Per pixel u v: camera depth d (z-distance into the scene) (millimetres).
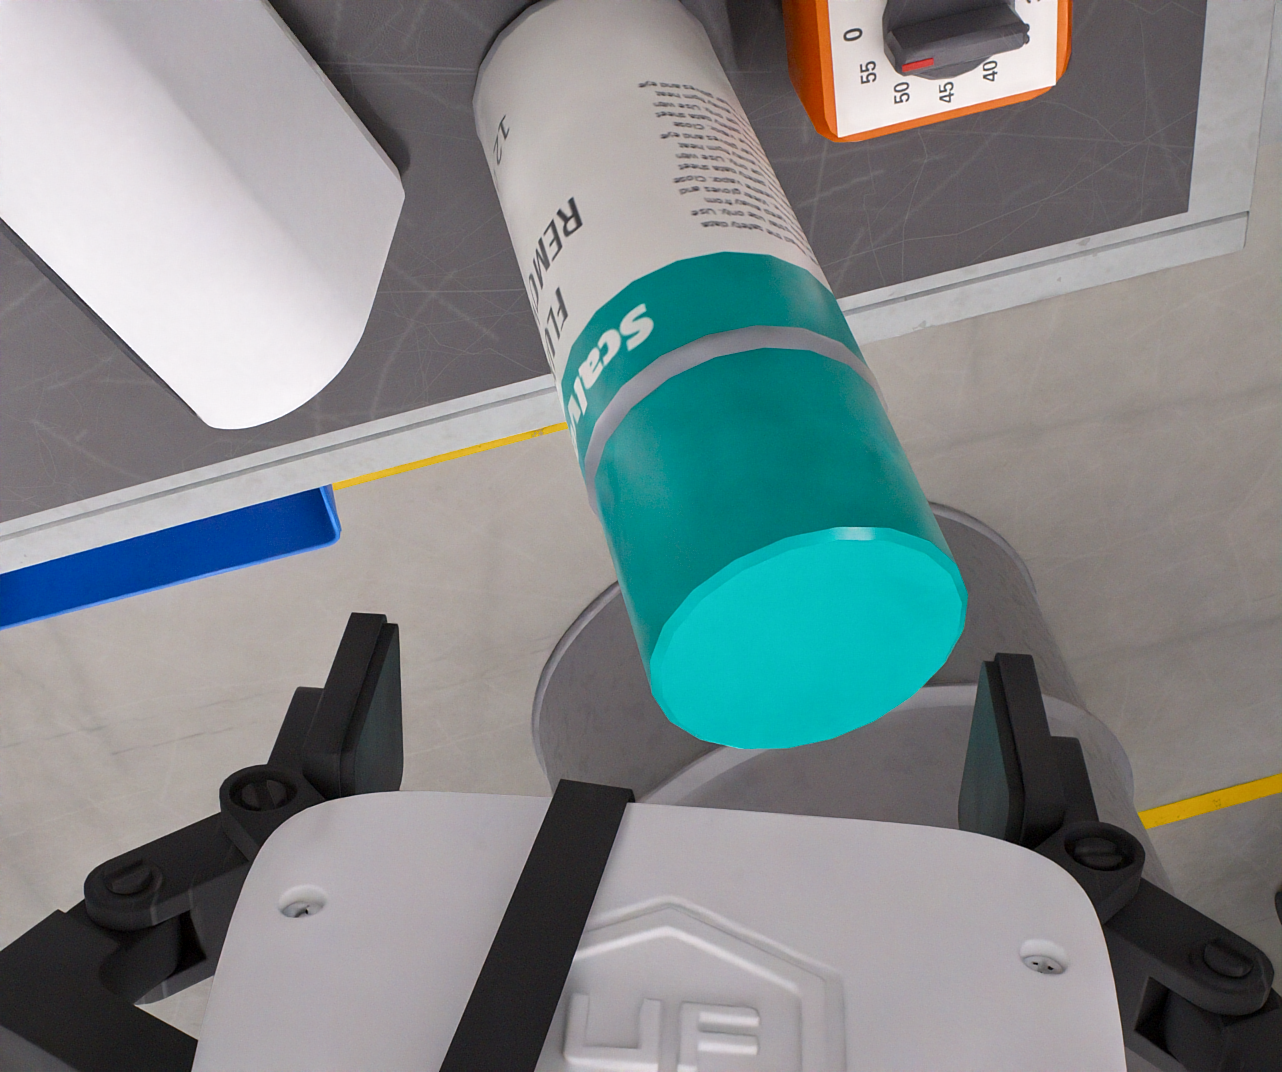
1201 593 2199
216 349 440
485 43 462
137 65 394
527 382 552
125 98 393
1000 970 195
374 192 469
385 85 467
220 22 419
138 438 543
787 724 366
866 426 352
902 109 467
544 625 2043
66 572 1472
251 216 426
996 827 251
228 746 2110
